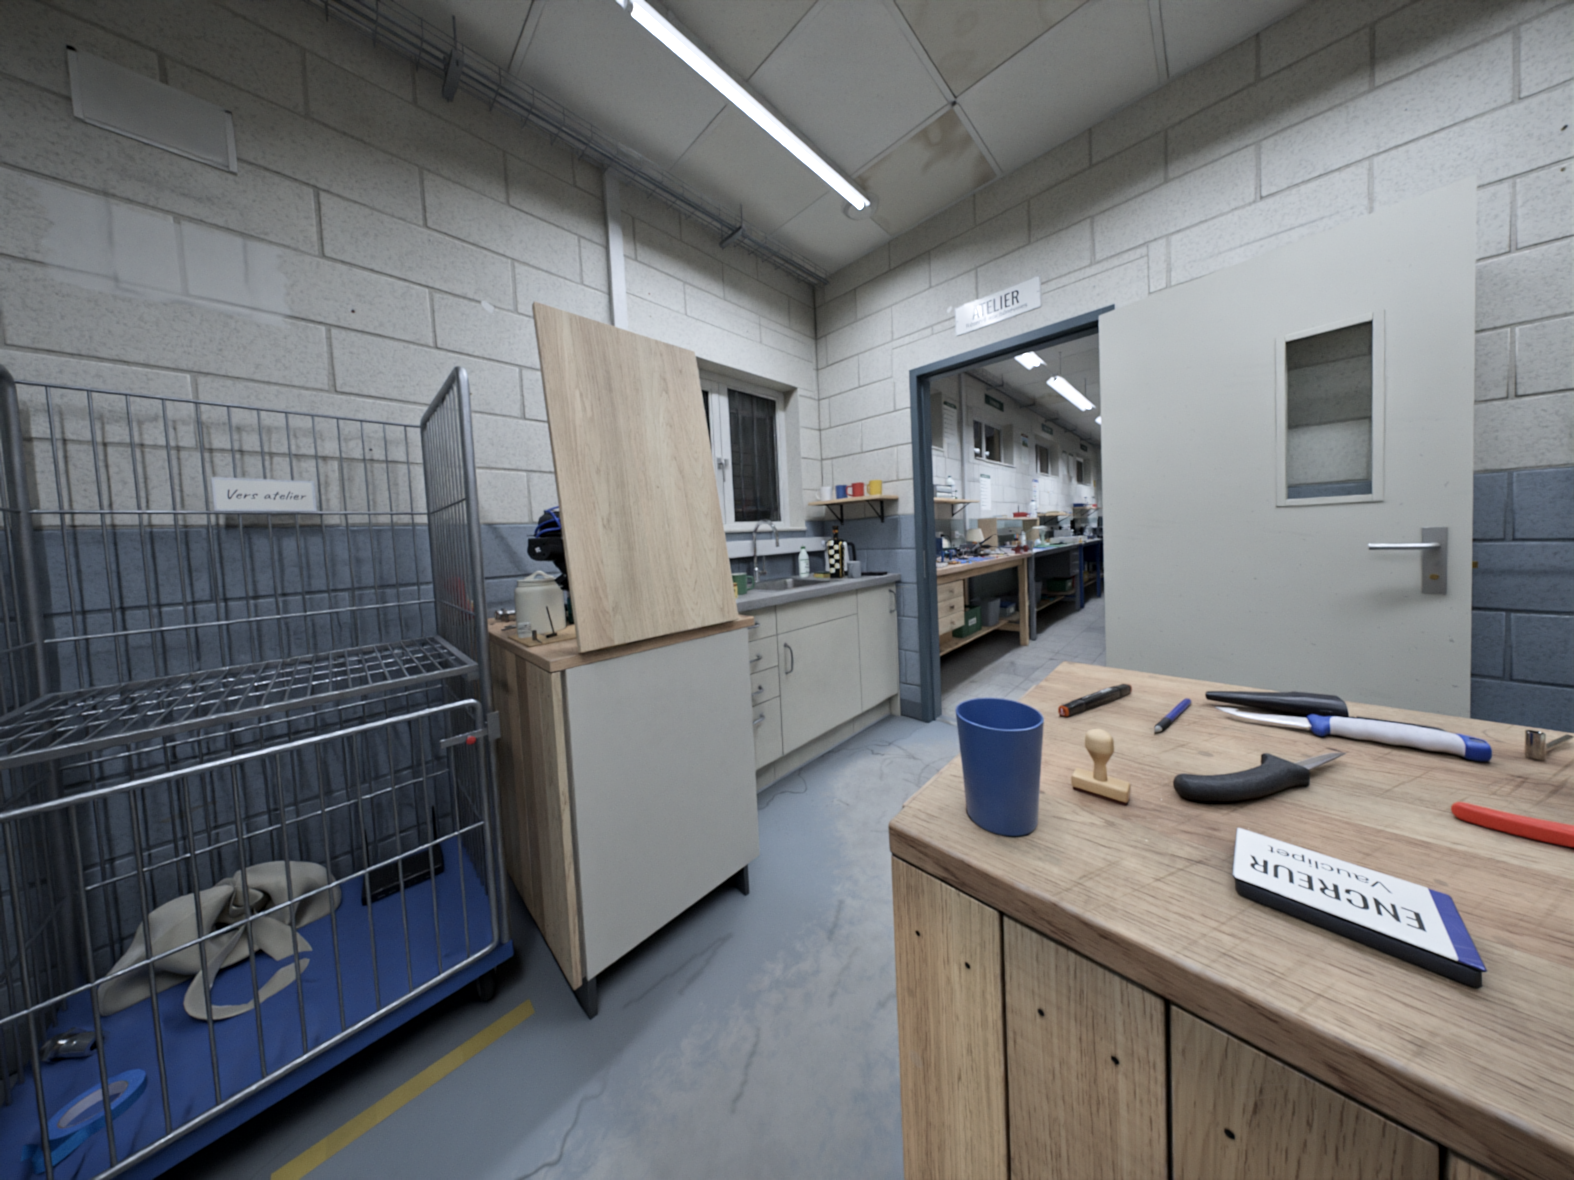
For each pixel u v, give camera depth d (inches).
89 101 42.26
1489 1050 8.22
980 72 65.31
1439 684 49.91
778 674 78.16
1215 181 65.30
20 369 39.97
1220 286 62.15
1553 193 47.76
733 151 76.76
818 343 118.35
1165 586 69.22
